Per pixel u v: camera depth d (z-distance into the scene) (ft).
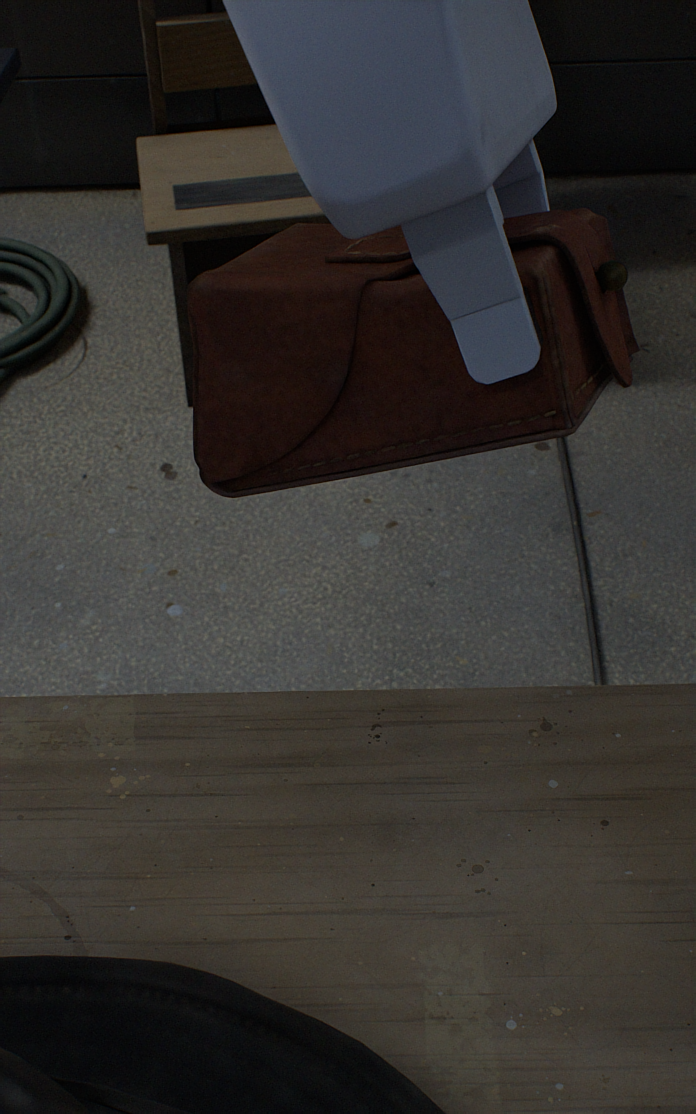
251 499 5.717
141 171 5.760
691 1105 1.462
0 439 6.002
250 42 1.048
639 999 1.540
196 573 5.457
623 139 7.034
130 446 5.949
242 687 5.083
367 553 5.501
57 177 7.174
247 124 6.572
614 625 5.223
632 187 7.114
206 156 5.818
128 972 1.533
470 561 5.457
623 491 5.685
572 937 1.591
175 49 5.708
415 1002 1.545
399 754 1.763
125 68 6.801
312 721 1.801
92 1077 1.475
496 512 5.628
